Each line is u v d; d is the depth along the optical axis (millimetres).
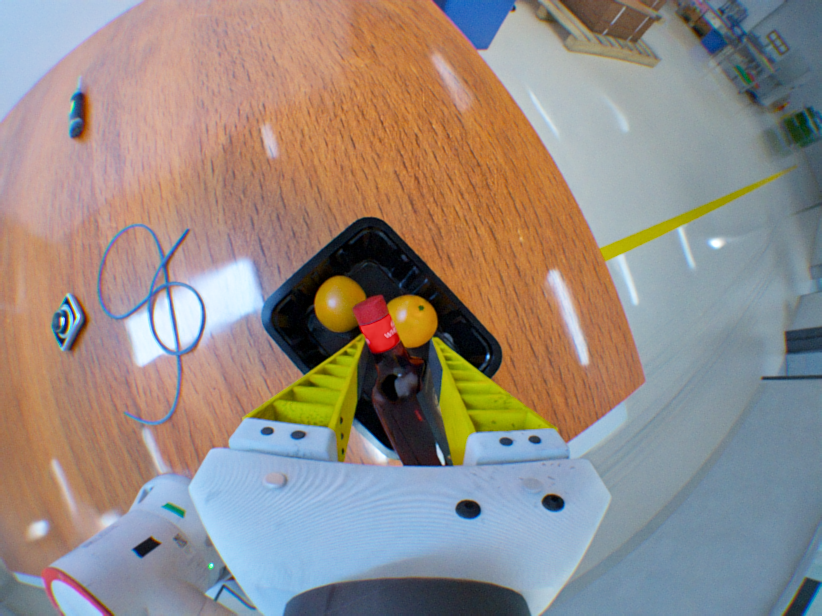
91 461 241
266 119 336
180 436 277
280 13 363
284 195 328
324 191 336
